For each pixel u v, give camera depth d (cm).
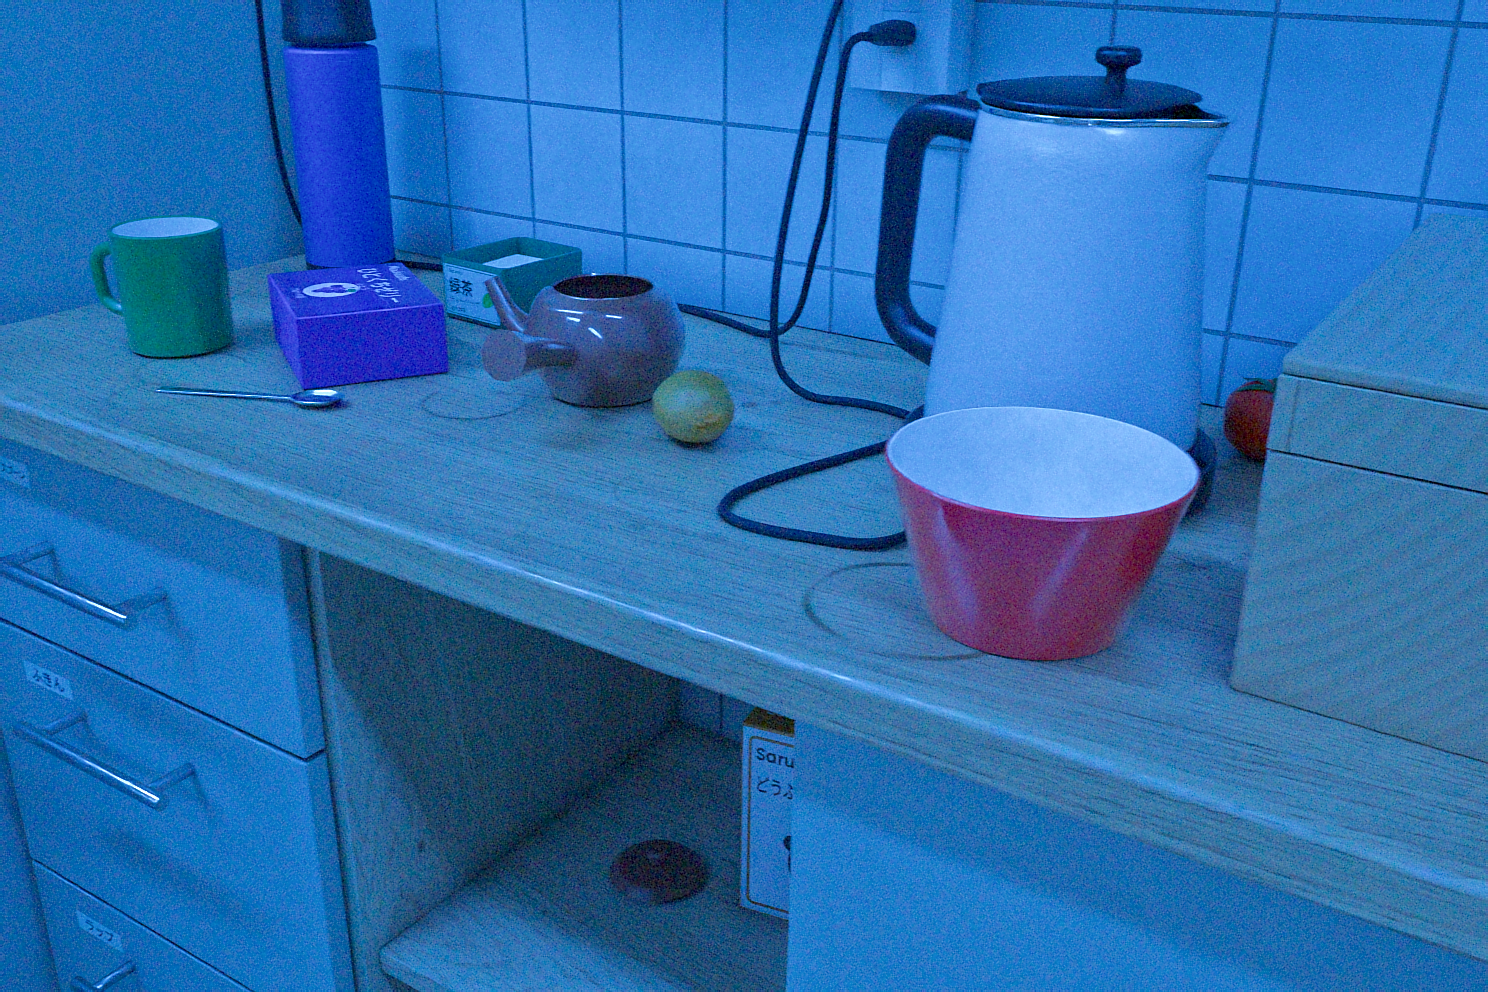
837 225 106.3
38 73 111.2
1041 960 63.3
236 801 97.9
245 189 129.8
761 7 104.0
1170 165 71.2
